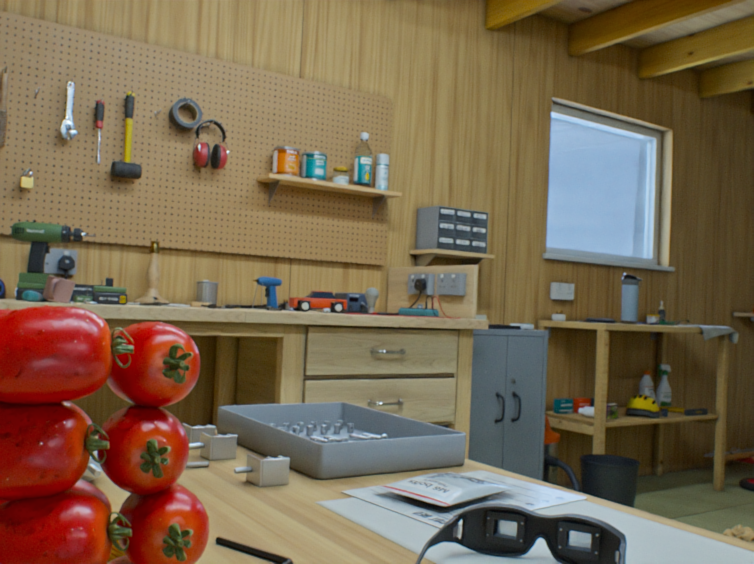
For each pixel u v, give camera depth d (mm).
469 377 2884
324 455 814
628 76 4370
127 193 2774
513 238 3867
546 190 3999
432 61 3583
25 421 347
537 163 3963
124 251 2793
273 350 2672
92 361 349
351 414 1149
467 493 728
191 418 2933
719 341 4164
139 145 2798
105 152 2731
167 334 391
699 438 4742
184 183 2892
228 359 2922
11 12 2582
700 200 4751
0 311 390
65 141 2655
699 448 4742
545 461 3487
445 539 557
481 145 3750
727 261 4913
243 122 3026
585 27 3994
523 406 3213
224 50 3010
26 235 2264
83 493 365
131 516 385
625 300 3816
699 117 4749
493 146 3794
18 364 337
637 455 4408
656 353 4505
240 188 3019
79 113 2681
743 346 5013
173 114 2804
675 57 4210
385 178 3292
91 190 2704
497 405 3131
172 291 2893
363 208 3338
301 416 1132
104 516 361
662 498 3898
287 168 3007
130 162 2780
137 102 2794
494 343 3123
